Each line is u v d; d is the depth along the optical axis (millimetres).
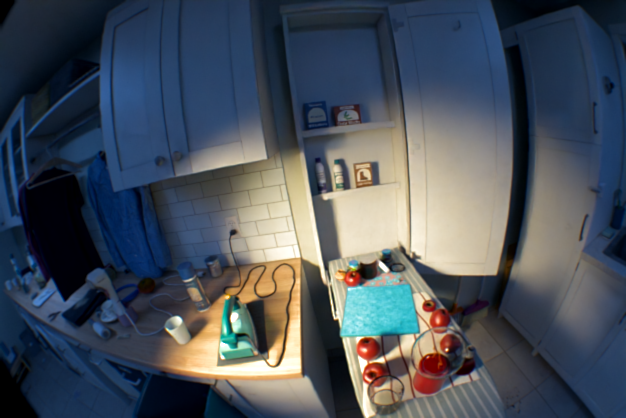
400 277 860
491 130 732
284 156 989
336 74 914
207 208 990
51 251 511
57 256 548
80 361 483
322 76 908
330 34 860
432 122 816
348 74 920
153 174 617
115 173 587
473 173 809
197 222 999
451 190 865
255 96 610
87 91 541
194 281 717
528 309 1032
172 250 1016
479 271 904
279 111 935
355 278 822
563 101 690
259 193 1008
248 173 978
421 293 751
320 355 999
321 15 749
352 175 1040
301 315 740
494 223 822
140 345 506
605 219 670
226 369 488
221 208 1000
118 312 557
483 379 363
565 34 515
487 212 826
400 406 362
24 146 393
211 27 532
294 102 815
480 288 1338
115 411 511
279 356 549
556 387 566
